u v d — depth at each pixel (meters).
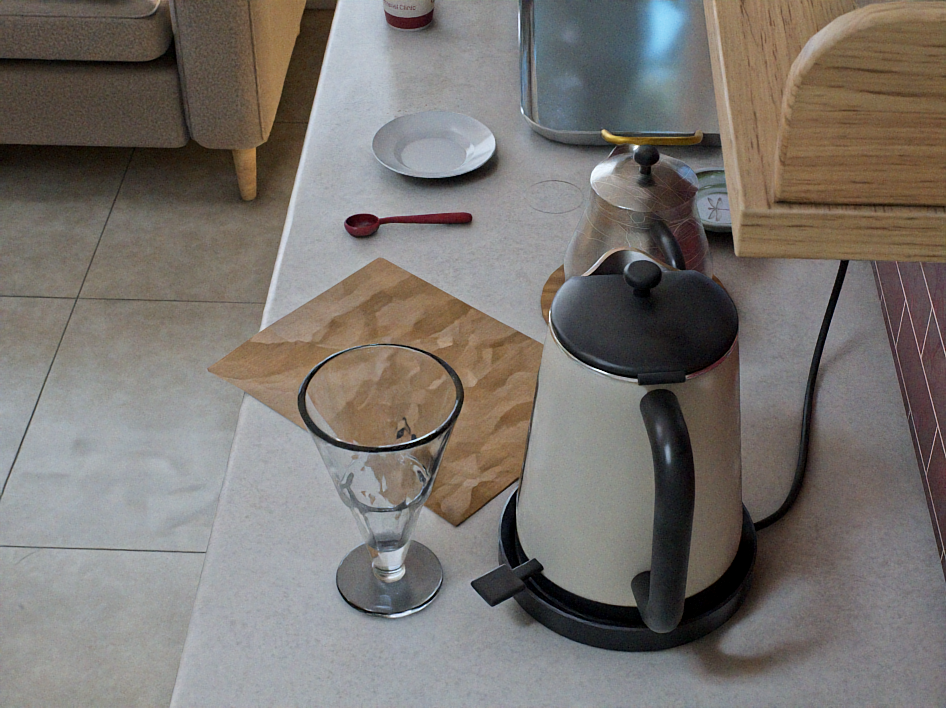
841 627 1.135
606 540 1.079
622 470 1.047
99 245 3.042
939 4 0.715
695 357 1.014
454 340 1.377
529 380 1.336
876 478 1.249
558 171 1.578
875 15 0.711
